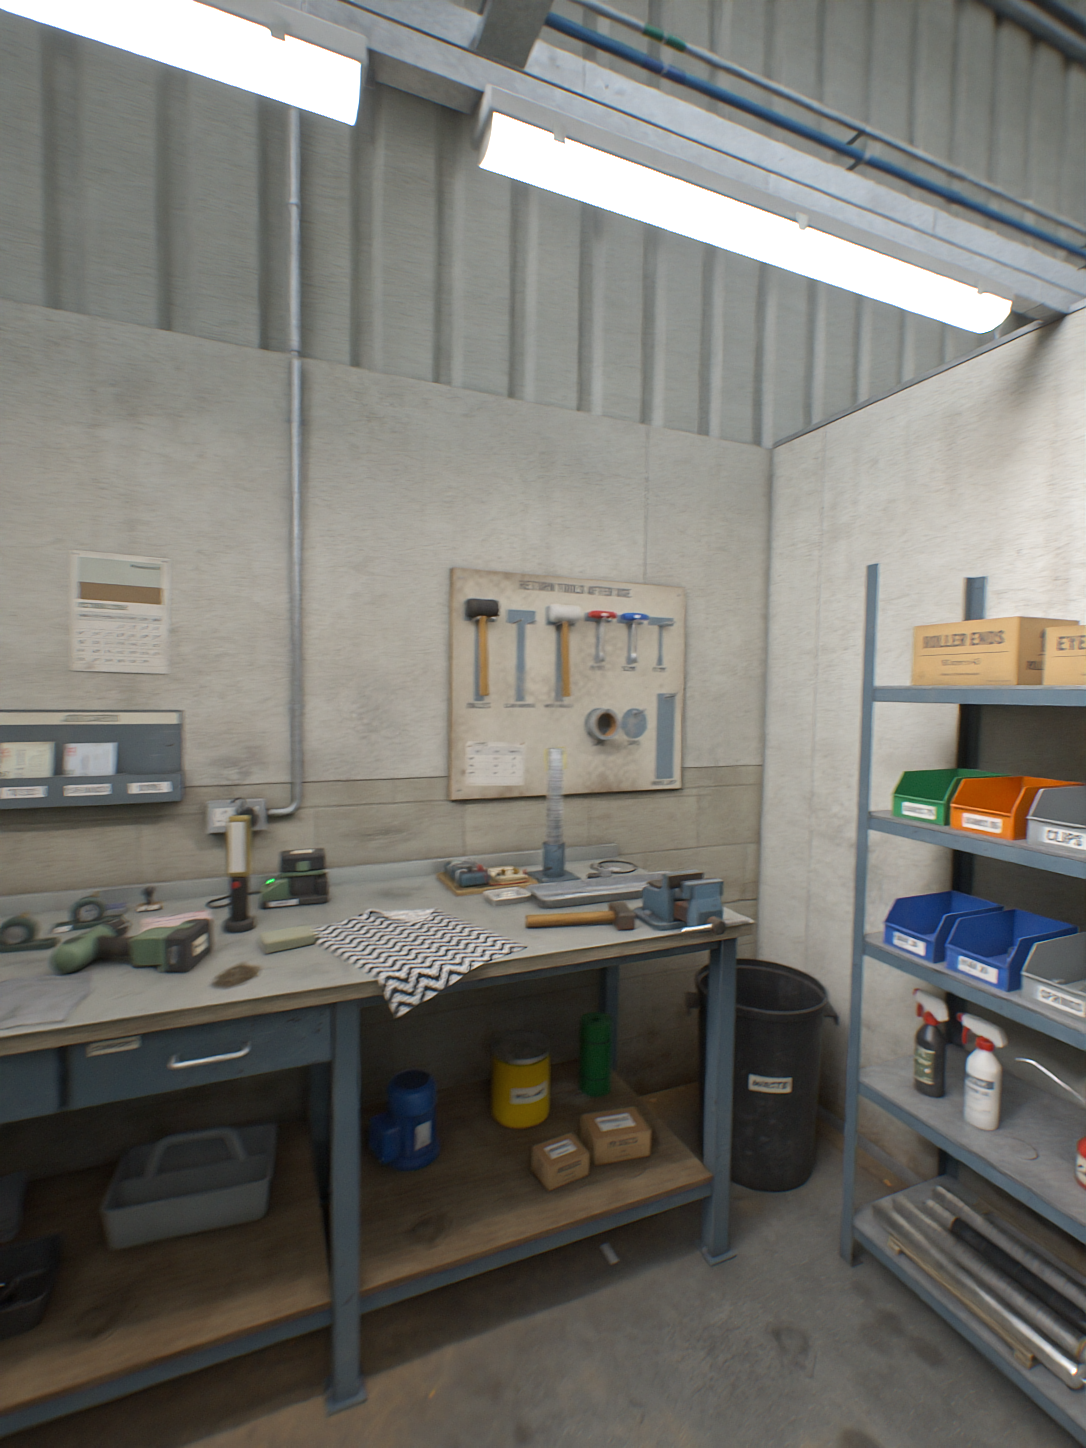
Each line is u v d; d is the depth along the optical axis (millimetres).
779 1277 1713
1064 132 3236
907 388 2031
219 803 1831
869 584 1682
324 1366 1471
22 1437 1324
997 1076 1517
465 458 2093
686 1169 1772
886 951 1650
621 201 1170
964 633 1562
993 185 2846
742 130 2301
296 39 928
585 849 2301
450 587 2092
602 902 1848
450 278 2134
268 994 1267
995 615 1796
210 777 1859
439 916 1705
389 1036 2093
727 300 2512
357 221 2017
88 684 1737
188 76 1819
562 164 1101
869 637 1683
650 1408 1395
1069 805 1417
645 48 2327
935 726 1955
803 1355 1512
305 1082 2001
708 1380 1454
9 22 1653
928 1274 1568
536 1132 1912
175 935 1352
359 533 1980
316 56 940
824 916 2338
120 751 1769
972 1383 1455
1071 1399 1309
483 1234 1551
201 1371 1456
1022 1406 1410
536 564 2203
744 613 2542
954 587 1900
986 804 1558
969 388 1857
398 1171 1750
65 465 1694
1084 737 1607
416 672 2067
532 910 1772
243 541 1861
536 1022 2289
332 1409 1379
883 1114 2125
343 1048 1358
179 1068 1208
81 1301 1368
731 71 2321
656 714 2391
